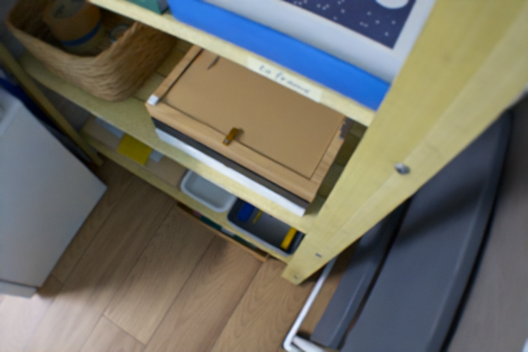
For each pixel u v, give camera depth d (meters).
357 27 0.252
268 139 0.512
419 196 0.596
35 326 0.963
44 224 0.888
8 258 0.798
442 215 0.458
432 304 0.354
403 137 0.211
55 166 0.831
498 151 0.397
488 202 0.374
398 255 0.542
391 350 0.381
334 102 0.254
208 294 1.015
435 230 0.456
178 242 1.069
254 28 0.231
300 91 0.264
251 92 0.540
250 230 0.937
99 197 1.088
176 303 1.005
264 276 1.036
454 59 0.143
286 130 0.518
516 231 0.315
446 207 0.459
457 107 0.165
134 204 1.109
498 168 0.389
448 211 0.446
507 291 0.279
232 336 0.974
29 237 0.849
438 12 0.128
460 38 0.132
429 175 0.227
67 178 0.897
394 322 0.419
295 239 0.929
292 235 0.892
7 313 0.971
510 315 0.254
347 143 0.633
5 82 0.890
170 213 1.100
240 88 0.542
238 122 0.521
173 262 1.047
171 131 0.567
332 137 0.515
